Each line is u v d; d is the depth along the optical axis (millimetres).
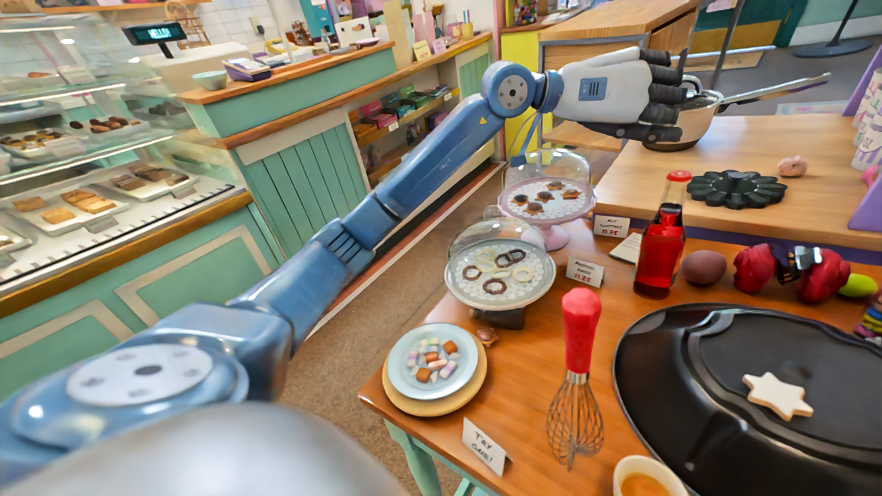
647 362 542
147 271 1257
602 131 651
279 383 394
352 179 1923
